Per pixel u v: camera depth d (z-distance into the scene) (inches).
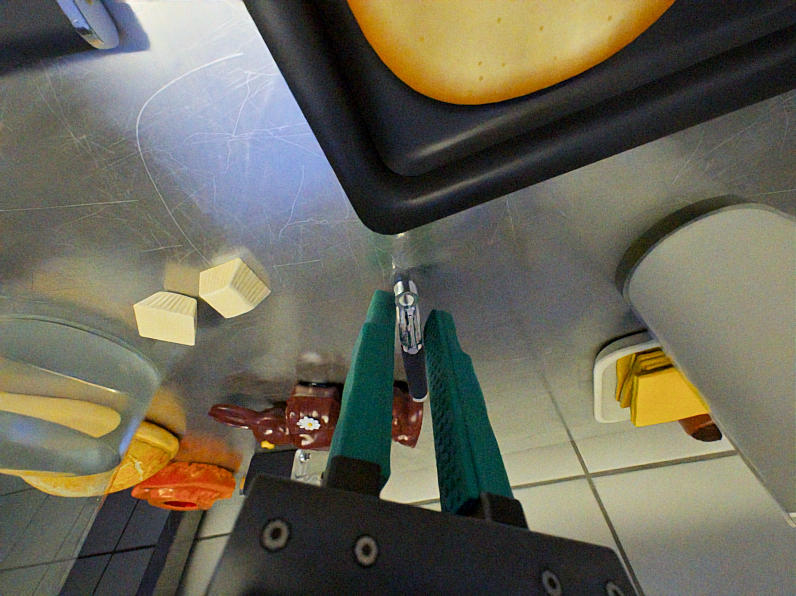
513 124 4.58
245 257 6.19
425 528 2.26
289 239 5.95
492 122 4.60
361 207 4.74
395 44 3.56
